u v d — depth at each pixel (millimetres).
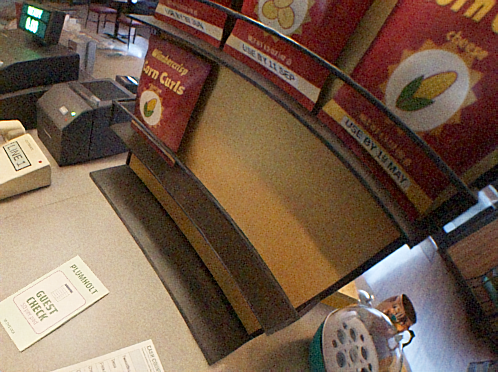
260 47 170
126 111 395
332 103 145
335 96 139
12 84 527
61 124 492
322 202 221
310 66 139
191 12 210
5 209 530
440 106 62
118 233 510
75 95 494
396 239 148
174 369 408
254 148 278
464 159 63
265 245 327
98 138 541
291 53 145
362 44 100
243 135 284
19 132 552
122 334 431
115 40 3395
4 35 590
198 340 417
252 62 198
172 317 443
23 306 440
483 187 64
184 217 475
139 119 408
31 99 559
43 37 466
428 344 1336
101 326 436
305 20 112
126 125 465
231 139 305
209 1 165
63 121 490
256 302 318
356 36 100
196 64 266
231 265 340
